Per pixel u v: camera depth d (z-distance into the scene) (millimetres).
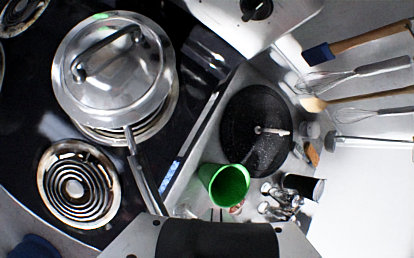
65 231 211
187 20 282
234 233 74
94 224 243
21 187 175
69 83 154
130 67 179
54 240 710
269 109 408
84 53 124
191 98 353
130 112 195
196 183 348
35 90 207
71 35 157
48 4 198
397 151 299
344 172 457
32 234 601
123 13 190
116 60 169
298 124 508
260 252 62
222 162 378
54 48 223
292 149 475
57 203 220
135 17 198
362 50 211
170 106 329
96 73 160
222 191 312
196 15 248
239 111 383
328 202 449
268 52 356
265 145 395
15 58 173
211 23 253
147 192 190
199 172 337
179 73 344
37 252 485
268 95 427
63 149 239
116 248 65
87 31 159
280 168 462
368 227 271
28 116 199
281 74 401
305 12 171
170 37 317
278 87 458
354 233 299
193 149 350
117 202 271
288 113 469
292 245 76
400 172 261
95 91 164
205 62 350
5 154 161
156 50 204
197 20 274
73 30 159
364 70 191
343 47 186
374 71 175
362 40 153
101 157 265
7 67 163
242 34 251
